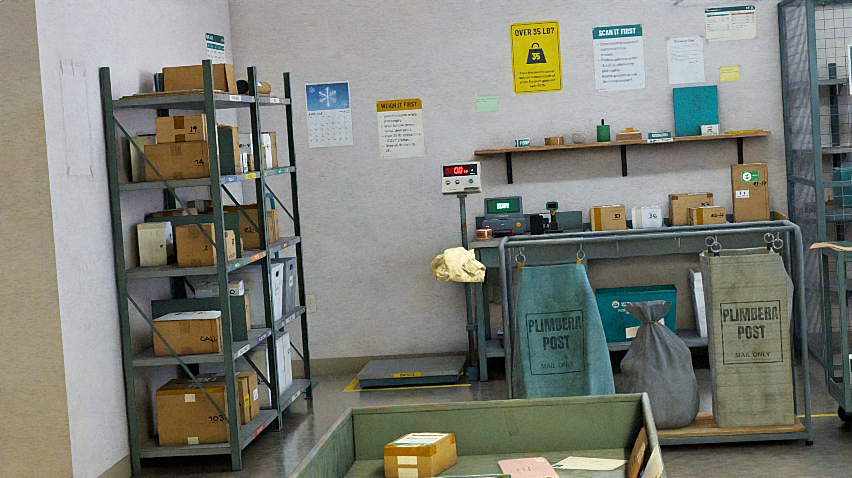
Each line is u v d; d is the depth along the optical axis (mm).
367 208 10356
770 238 7783
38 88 6699
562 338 7391
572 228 10186
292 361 10466
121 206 7729
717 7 10058
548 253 7891
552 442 3759
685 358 7507
